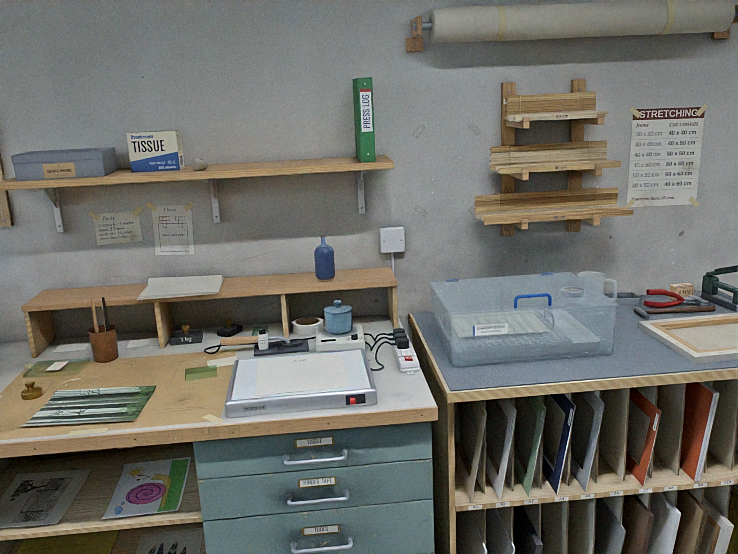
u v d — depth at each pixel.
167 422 1.703
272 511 1.781
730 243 2.522
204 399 1.824
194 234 2.324
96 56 2.151
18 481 2.004
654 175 2.425
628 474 2.063
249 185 2.299
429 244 2.412
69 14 2.112
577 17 2.118
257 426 1.687
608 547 2.122
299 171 2.076
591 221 2.247
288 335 2.259
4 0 2.085
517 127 2.183
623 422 1.998
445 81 2.273
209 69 2.193
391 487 1.796
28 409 1.813
